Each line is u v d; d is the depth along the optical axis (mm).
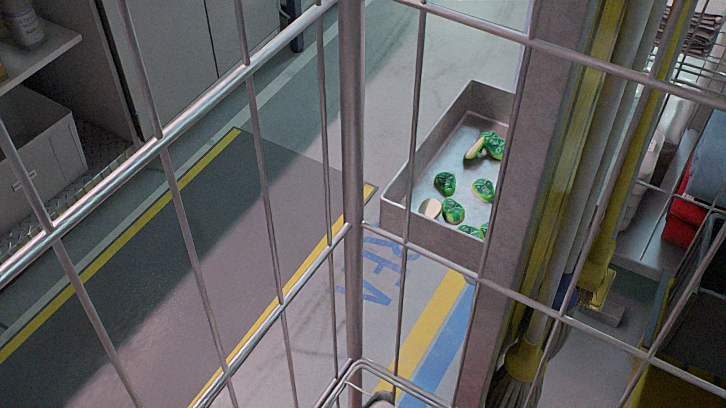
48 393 1753
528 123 673
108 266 2017
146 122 2130
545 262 1289
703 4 1422
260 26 2471
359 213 785
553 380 1786
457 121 1135
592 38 731
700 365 1382
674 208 1790
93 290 1961
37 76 2189
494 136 1108
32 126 2116
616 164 555
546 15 589
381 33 2800
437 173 1067
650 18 843
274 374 1795
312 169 2282
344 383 975
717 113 1823
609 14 775
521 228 773
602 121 781
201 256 2042
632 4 678
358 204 773
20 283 1983
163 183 2244
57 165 1955
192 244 527
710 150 1707
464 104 1134
